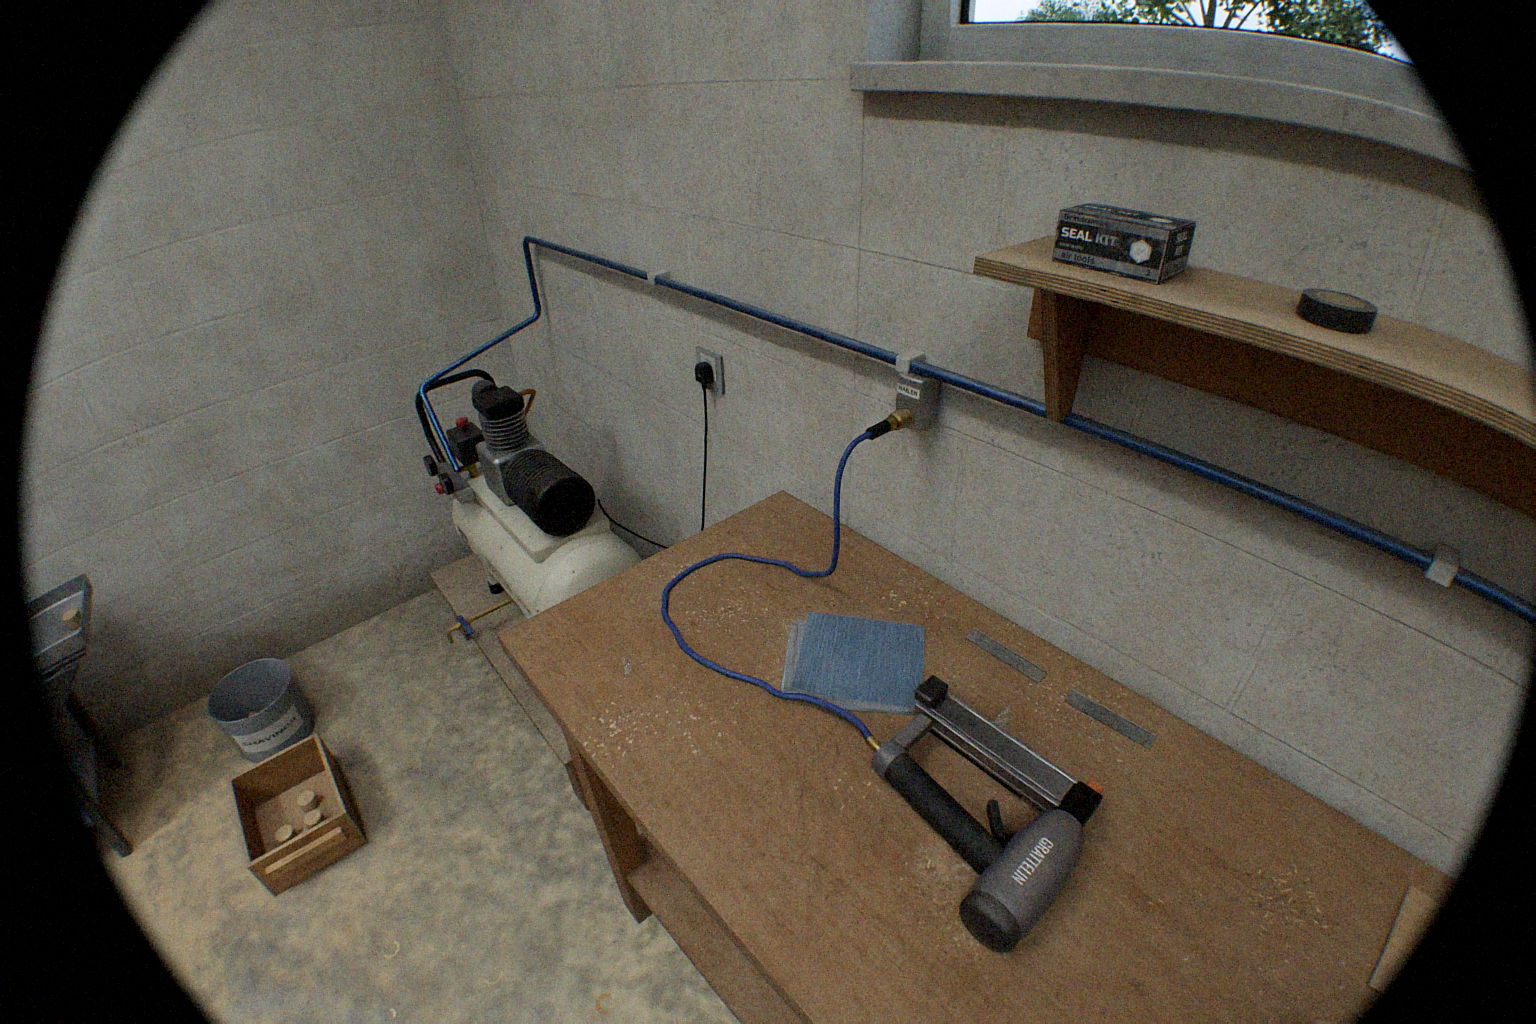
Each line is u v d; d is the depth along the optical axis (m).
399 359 2.042
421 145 1.830
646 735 0.840
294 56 1.511
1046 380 0.755
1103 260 0.611
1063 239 0.632
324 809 1.658
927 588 1.065
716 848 0.714
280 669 1.883
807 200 1.017
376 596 2.294
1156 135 0.628
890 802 0.756
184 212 1.487
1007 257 0.662
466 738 1.883
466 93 1.791
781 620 1.010
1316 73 0.574
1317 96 0.488
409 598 2.387
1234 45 0.621
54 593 1.433
